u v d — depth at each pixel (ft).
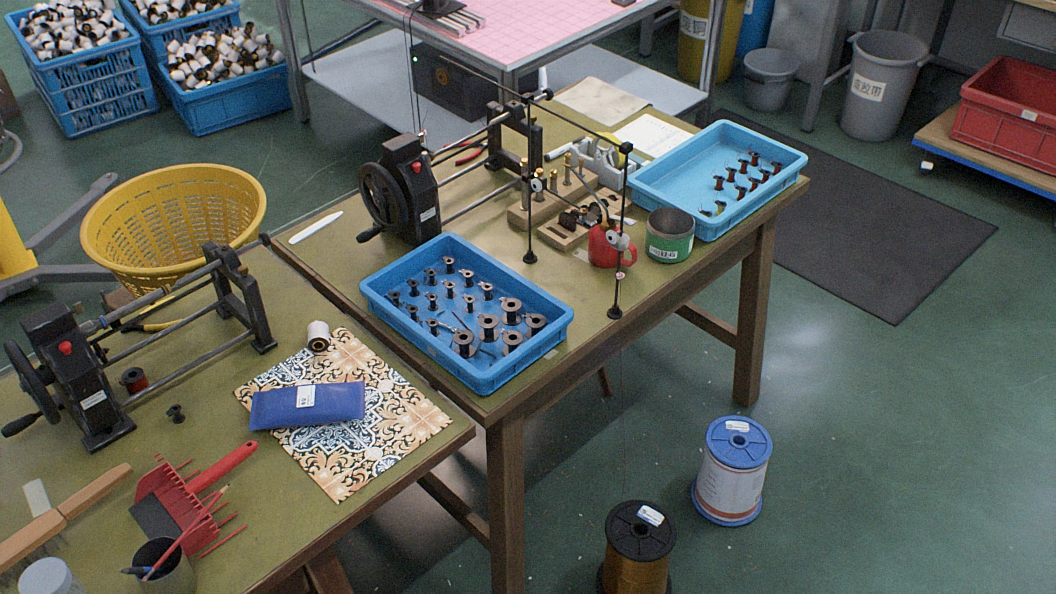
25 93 13.257
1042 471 7.605
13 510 4.716
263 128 12.283
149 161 11.732
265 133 12.181
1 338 9.243
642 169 6.582
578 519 7.379
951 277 9.522
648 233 6.052
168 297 5.978
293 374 5.393
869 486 7.541
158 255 7.332
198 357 5.539
